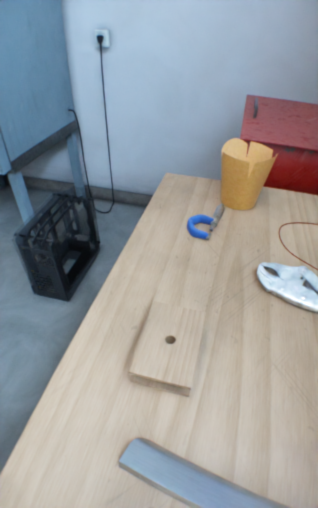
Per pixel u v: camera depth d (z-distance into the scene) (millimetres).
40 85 1441
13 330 1379
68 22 1488
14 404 1119
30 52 1302
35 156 1547
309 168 901
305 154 875
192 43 1432
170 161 1922
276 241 561
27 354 1289
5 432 1035
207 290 465
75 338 395
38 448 291
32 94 1401
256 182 584
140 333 404
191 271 495
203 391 345
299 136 925
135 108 1743
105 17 1435
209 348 389
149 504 257
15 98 1295
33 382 1193
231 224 598
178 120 1729
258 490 266
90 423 314
